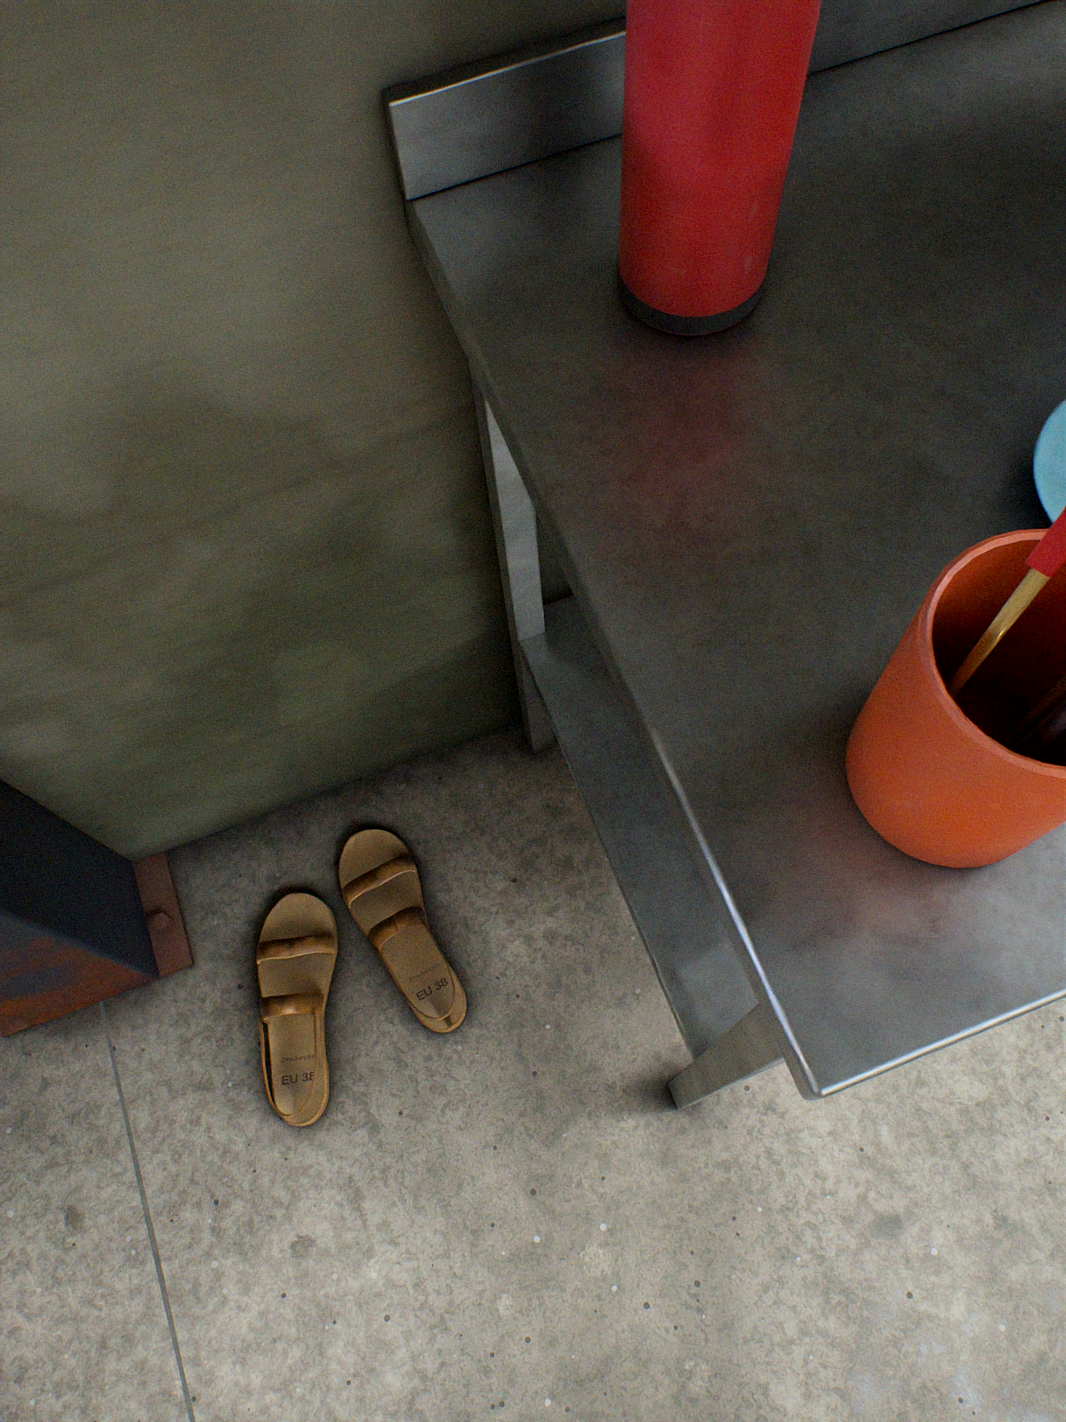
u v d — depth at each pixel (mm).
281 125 541
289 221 592
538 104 566
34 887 995
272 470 769
